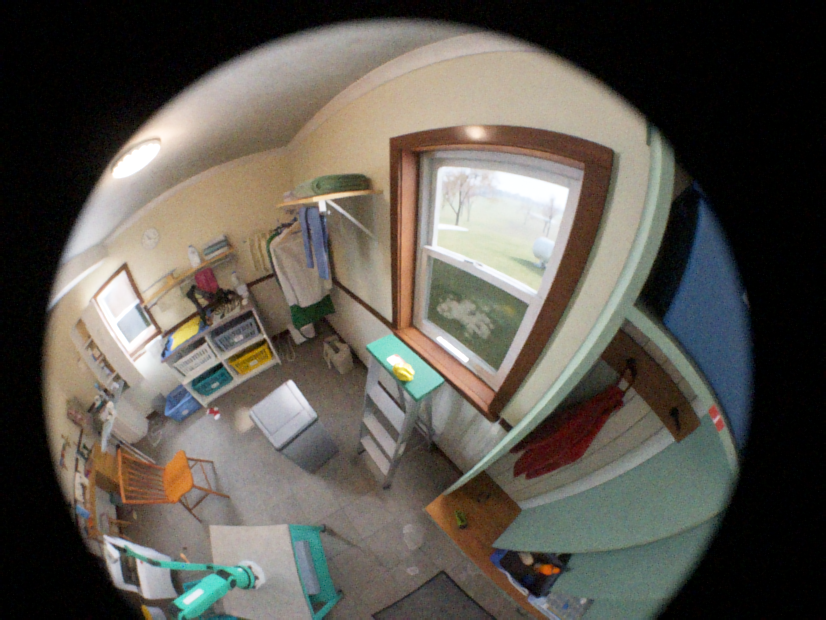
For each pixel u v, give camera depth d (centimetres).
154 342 136.5
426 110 34.4
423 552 119.7
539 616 47.7
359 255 126.1
